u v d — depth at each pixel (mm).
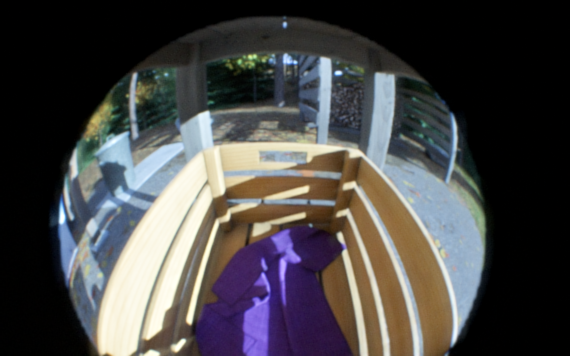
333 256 355
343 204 347
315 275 324
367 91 283
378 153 370
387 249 204
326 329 247
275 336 243
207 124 389
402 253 167
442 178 1538
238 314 270
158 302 156
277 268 326
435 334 75
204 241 312
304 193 361
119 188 1071
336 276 322
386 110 280
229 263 334
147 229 148
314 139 1854
